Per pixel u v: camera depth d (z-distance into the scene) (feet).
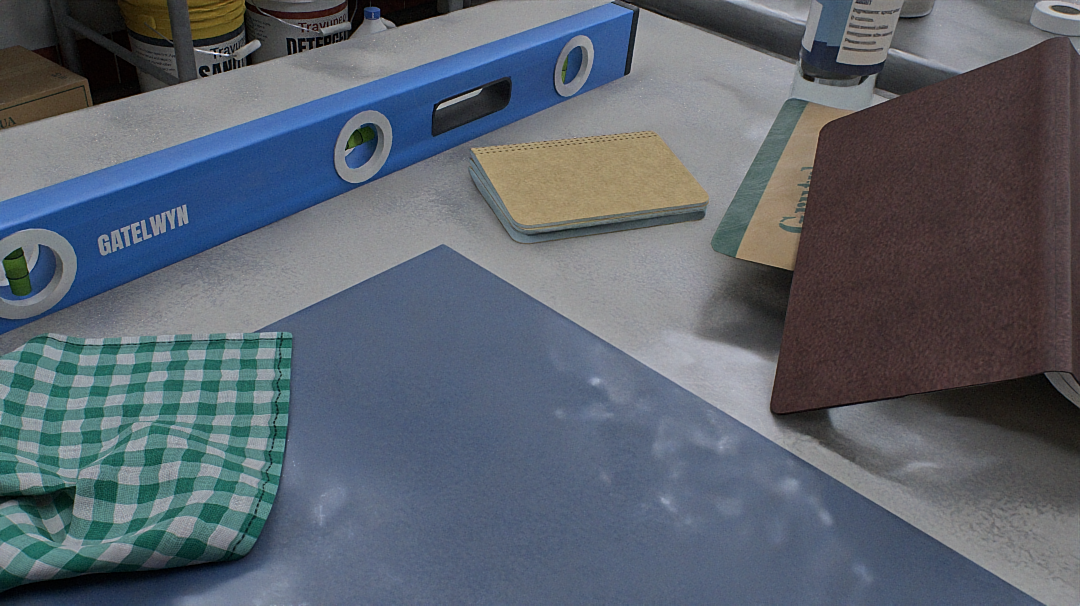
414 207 2.124
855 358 1.625
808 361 1.689
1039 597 1.409
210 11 8.071
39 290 1.704
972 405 1.746
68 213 1.659
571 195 2.121
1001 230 1.586
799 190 2.036
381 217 2.078
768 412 1.681
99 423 1.498
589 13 2.657
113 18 9.049
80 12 8.807
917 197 1.752
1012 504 1.555
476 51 2.368
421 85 2.185
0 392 1.491
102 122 2.305
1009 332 1.463
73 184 1.710
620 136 2.336
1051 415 1.744
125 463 1.382
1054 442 1.686
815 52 2.516
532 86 2.500
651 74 2.849
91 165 2.142
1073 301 1.443
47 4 8.571
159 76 7.586
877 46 2.471
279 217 2.027
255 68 2.632
